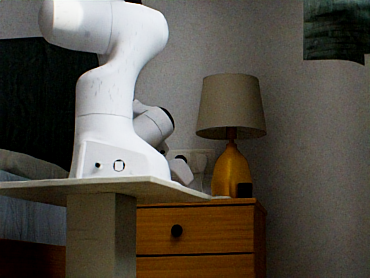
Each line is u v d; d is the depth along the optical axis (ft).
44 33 4.649
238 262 6.547
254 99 7.436
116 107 4.667
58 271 5.722
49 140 7.754
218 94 7.322
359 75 8.134
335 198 7.949
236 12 8.227
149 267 6.539
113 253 4.491
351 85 8.118
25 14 8.218
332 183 7.971
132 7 4.838
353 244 7.883
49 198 4.769
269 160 8.003
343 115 8.073
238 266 6.542
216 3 8.241
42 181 4.200
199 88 8.109
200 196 4.950
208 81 7.433
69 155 7.732
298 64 8.149
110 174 4.522
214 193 7.371
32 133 7.761
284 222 7.913
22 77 7.849
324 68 8.144
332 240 7.889
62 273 5.809
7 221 5.092
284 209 7.932
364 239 7.891
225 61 8.151
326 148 8.023
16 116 7.786
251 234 6.581
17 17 8.213
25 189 4.296
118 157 4.536
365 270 7.847
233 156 7.404
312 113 8.075
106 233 4.515
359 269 7.848
